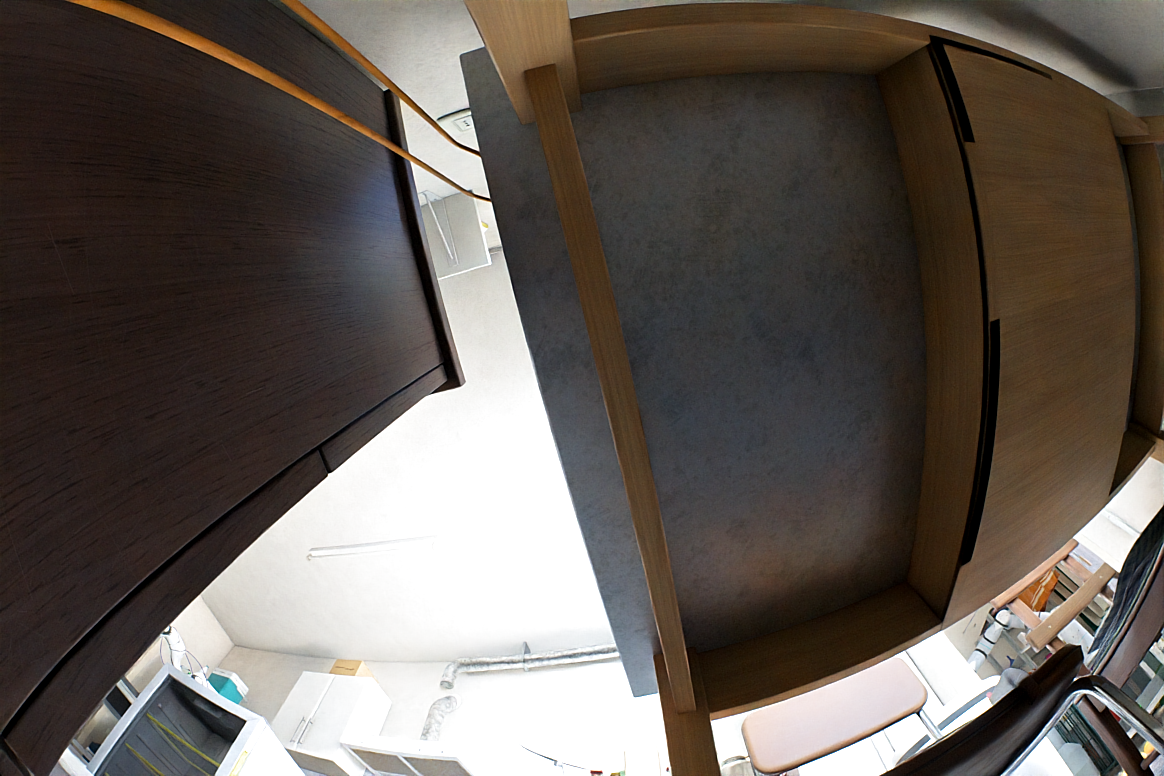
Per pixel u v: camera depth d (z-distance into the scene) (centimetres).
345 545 283.6
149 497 9.6
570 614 297.9
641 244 36.2
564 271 36.7
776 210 35.2
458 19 30.4
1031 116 21.9
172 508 10.6
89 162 6.6
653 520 31.6
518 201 35.2
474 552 283.5
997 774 23.3
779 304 37.4
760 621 47.0
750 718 65.0
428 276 42.1
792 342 38.3
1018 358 28.4
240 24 13.8
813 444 40.9
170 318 11.9
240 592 306.3
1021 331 27.7
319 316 23.6
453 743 191.8
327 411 22.8
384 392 30.4
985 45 20.4
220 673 238.7
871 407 40.0
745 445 40.8
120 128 7.8
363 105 31.9
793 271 36.6
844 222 35.3
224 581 304.1
